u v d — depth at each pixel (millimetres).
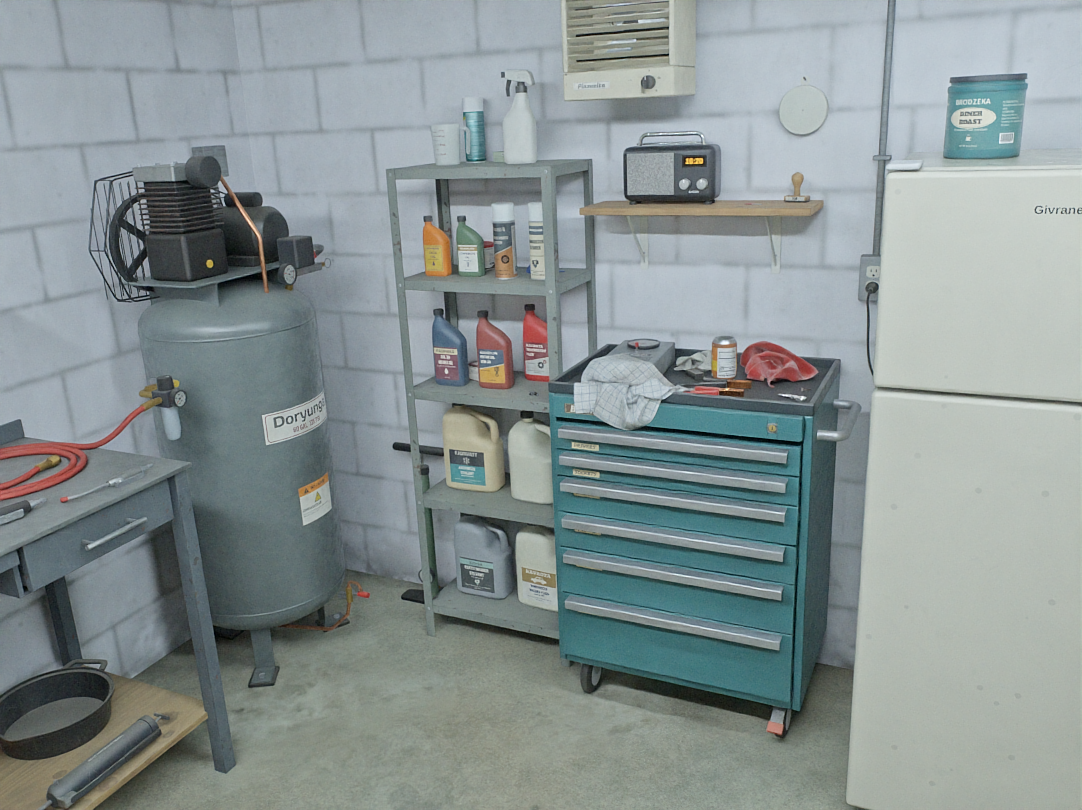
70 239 2630
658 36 2462
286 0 3006
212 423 2627
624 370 2446
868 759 2175
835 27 2348
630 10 2316
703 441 2279
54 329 2610
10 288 2480
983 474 1881
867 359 2549
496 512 2865
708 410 2262
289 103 3115
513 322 2989
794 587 2301
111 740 2289
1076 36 2141
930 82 2294
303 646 3100
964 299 1803
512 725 2650
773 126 2480
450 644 3070
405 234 3068
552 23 2655
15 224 2477
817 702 2687
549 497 2863
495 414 3120
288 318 2665
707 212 2418
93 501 2070
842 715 2625
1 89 2410
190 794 2438
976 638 1984
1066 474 1815
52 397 2623
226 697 2844
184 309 2594
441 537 3373
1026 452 1835
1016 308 1769
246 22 3095
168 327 2572
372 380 3301
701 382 2409
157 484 2212
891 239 1828
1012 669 1970
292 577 2824
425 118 2914
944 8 2236
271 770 2514
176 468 2246
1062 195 1684
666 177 2502
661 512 2398
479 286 2661
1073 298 1723
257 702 2812
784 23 2396
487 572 3067
